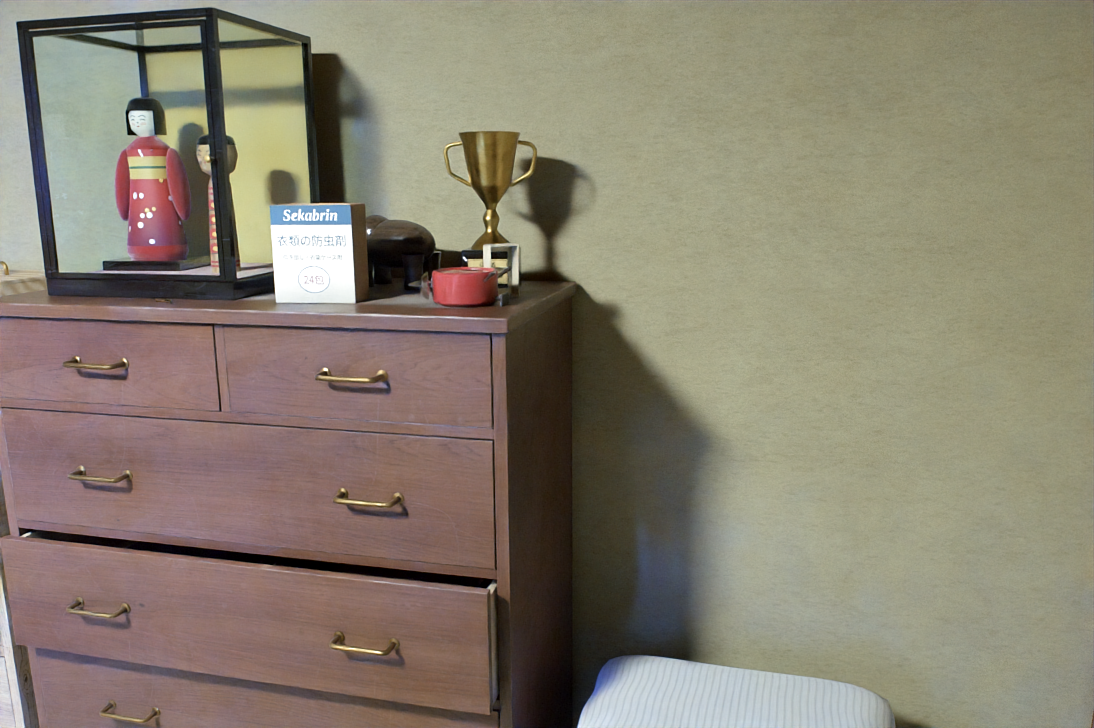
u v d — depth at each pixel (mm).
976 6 1425
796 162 1542
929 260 1522
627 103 1590
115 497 1473
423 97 1678
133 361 1408
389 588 1331
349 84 1708
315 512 1383
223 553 1649
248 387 1366
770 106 1533
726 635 1754
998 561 1598
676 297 1641
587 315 1688
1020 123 1445
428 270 1589
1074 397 1511
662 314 1653
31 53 1430
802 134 1530
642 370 1685
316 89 1726
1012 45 1424
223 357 1368
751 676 1547
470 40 1634
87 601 1481
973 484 1581
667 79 1565
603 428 1727
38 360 1453
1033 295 1493
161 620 1451
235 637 1421
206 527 1440
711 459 1688
